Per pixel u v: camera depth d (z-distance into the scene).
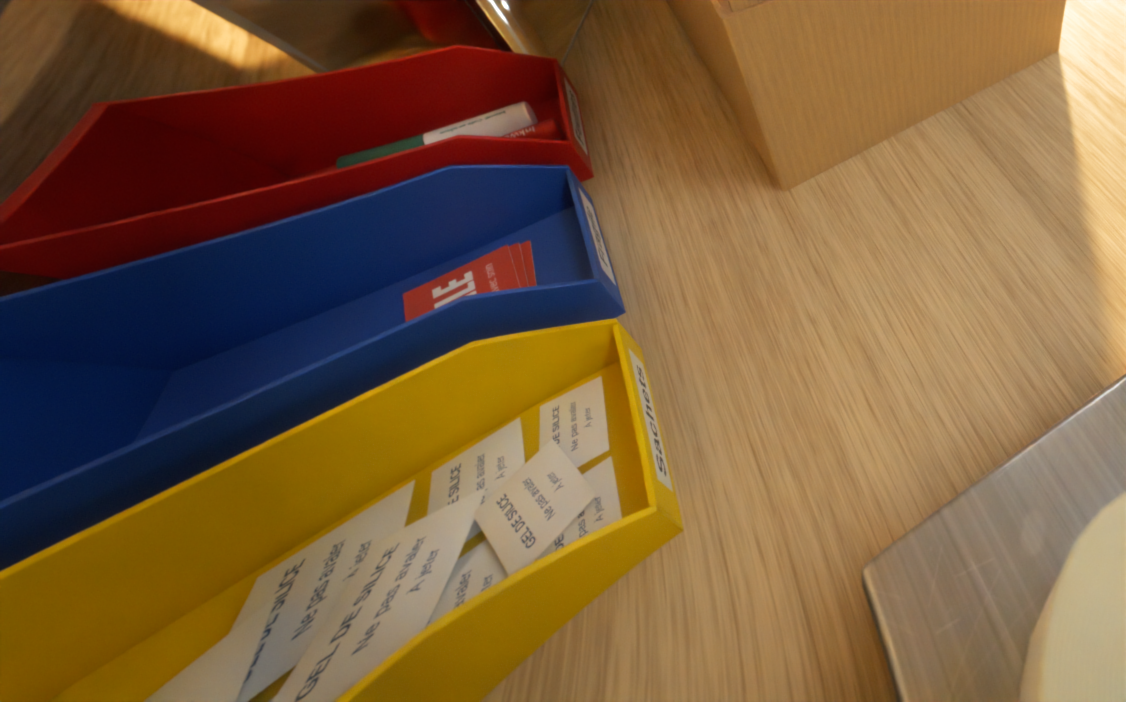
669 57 0.566
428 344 0.330
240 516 0.308
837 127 0.448
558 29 0.561
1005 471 0.274
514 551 0.307
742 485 0.328
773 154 0.427
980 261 0.414
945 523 0.261
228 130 0.451
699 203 0.453
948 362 0.369
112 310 0.364
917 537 0.258
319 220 0.371
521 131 0.478
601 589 0.302
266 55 0.576
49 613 0.298
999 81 0.534
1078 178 0.460
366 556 0.317
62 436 0.361
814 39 0.388
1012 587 0.247
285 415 0.318
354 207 0.374
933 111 0.503
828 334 0.382
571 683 0.291
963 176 0.463
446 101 0.487
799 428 0.346
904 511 0.318
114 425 0.372
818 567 0.304
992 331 0.381
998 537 0.258
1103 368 0.365
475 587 0.305
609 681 0.289
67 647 0.311
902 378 0.363
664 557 0.310
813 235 0.431
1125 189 0.452
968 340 0.378
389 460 0.327
